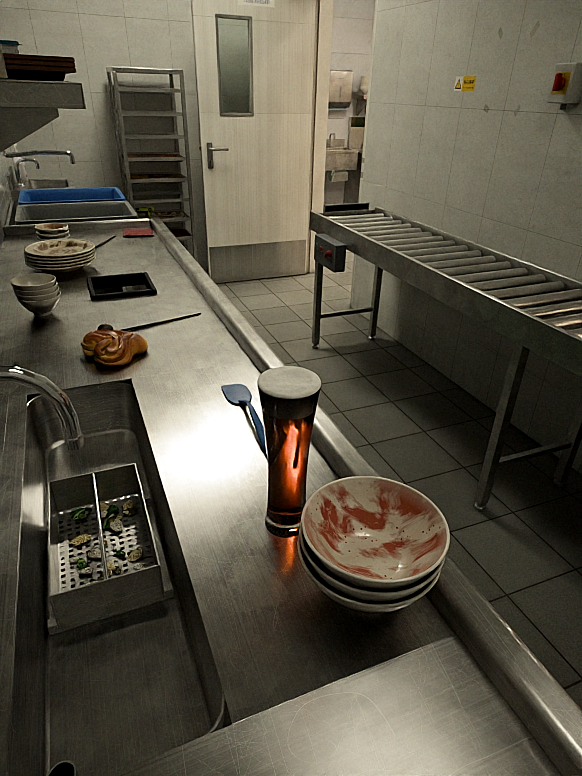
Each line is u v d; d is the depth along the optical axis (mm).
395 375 3044
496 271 2131
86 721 669
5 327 1414
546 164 2185
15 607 666
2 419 1031
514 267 2244
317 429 968
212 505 832
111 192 3158
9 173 3183
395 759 525
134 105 3942
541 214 2248
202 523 798
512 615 1665
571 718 530
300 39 3765
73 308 1544
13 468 902
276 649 622
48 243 1908
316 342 3309
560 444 2089
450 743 539
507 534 1967
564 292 1923
